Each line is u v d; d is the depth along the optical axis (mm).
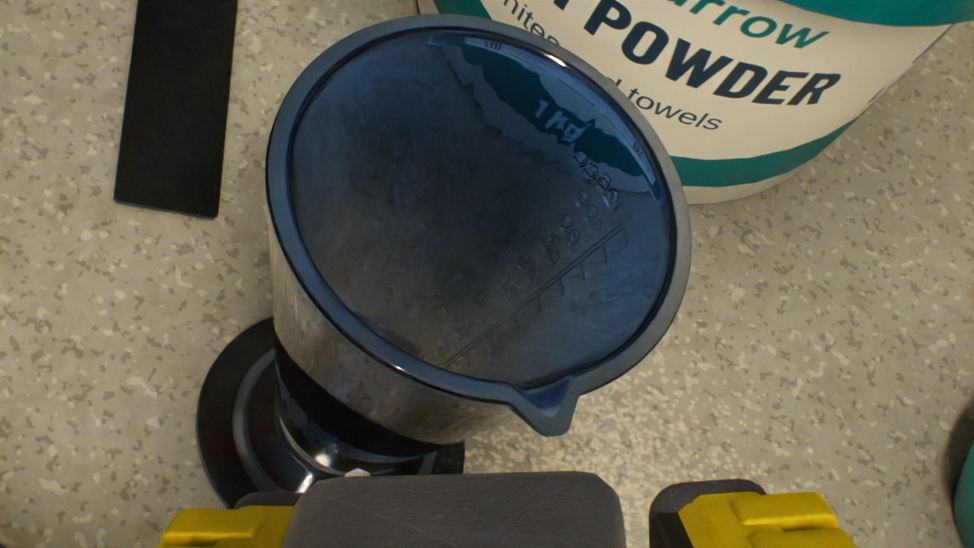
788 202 541
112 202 473
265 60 507
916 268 544
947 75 584
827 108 488
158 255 470
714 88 471
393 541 128
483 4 493
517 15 484
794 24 446
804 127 495
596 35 469
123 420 447
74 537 430
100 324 457
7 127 474
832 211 544
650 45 463
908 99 574
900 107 571
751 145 497
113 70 491
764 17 444
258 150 494
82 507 434
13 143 472
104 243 467
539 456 478
